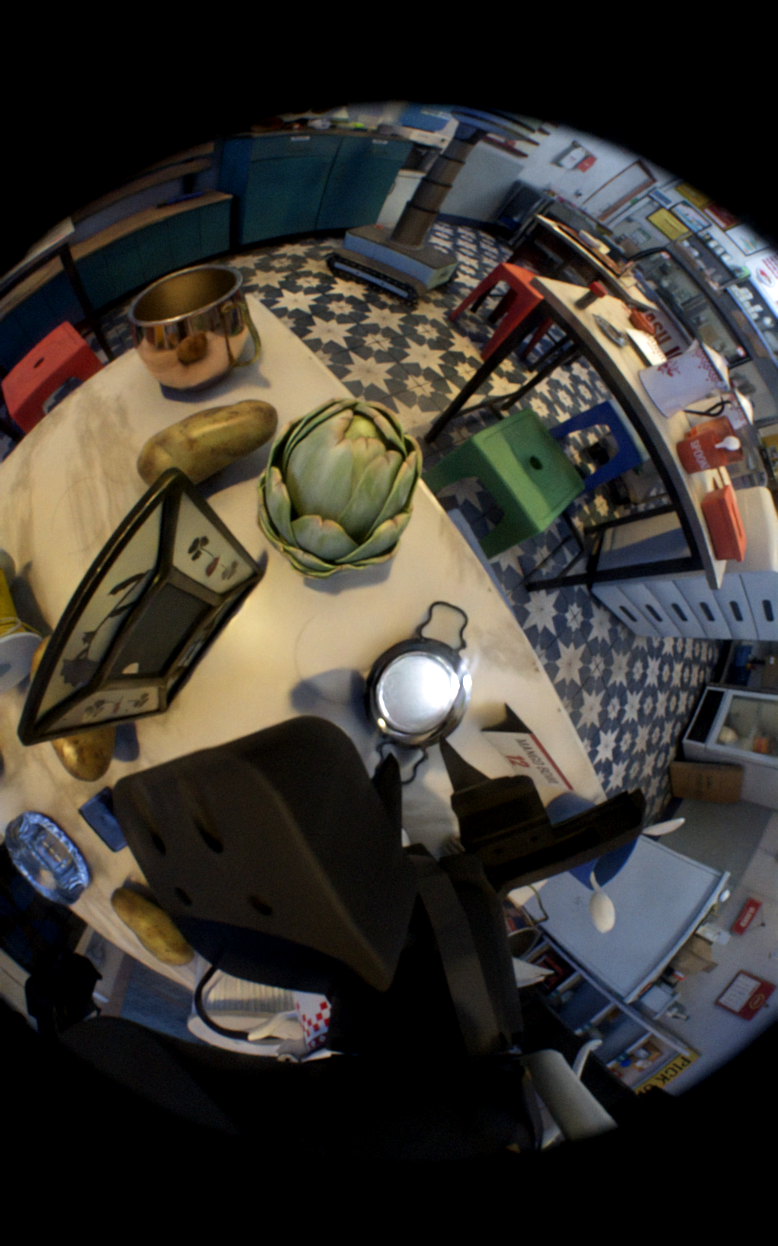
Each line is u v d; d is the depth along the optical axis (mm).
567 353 733
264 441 166
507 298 945
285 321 824
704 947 370
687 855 1350
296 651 217
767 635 709
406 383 1001
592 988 954
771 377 962
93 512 158
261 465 203
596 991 913
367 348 943
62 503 145
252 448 166
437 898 60
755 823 1049
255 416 146
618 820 80
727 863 1028
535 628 1201
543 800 299
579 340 401
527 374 1205
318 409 100
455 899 61
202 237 426
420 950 54
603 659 1357
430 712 250
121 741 173
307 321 854
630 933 633
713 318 1056
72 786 152
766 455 1591
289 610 215
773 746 1224
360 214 669
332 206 547
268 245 710
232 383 188
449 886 65
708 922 588
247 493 201
